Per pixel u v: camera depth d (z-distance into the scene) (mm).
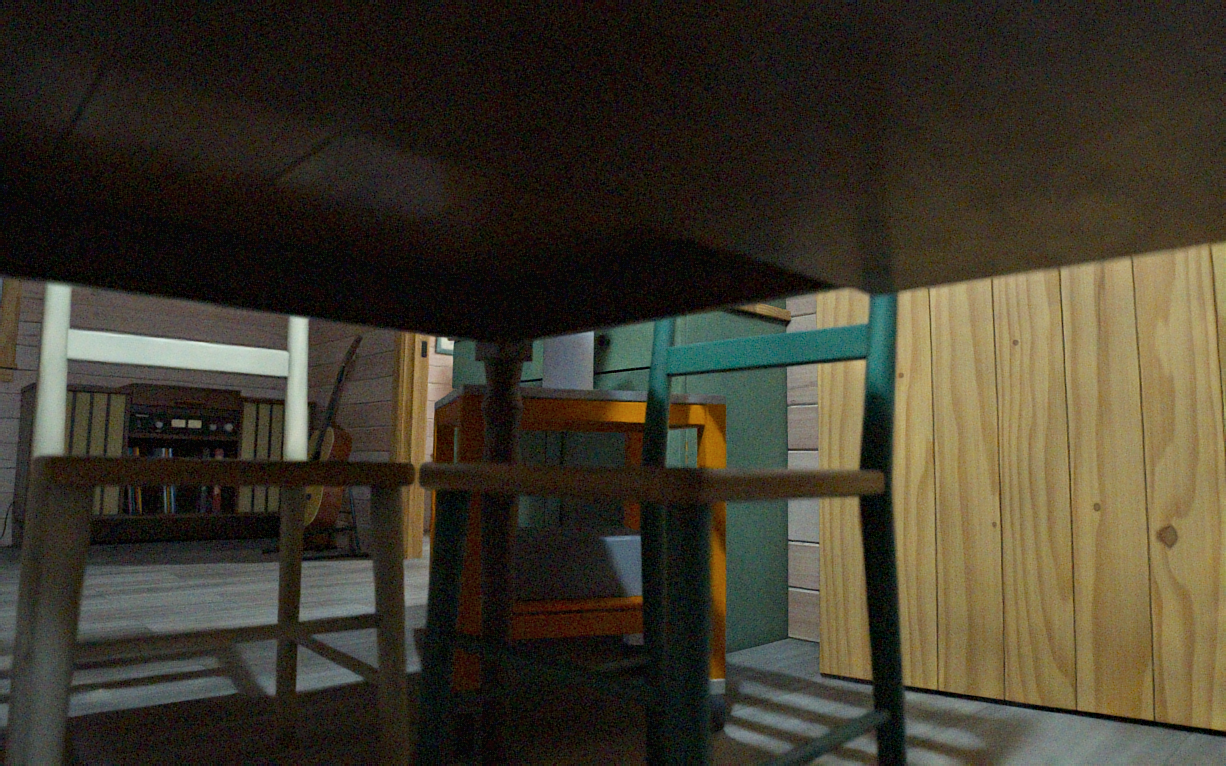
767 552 1990
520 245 951
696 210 496
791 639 2020
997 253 577
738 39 294
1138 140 371
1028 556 1440
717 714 1278
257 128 618
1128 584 1346
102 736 1201
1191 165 399
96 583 2652
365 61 314
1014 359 1487
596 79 328
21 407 3659
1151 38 282
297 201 796
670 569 642
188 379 4222
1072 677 1379
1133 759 1163
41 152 665
